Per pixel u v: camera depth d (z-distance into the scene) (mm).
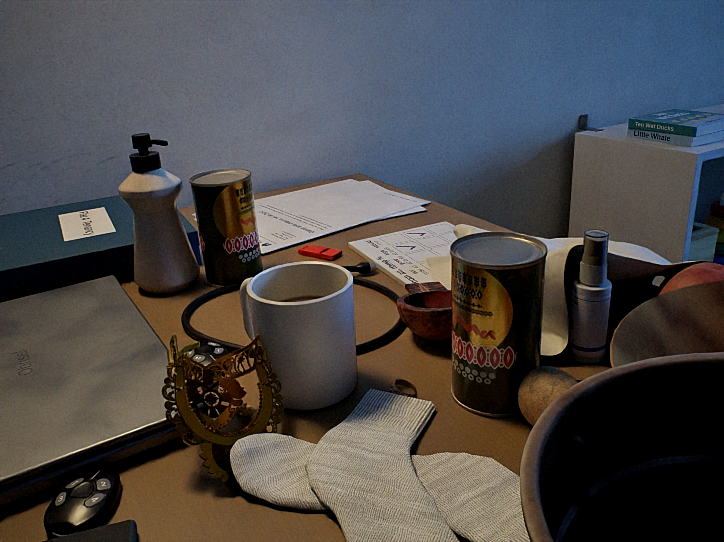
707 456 240
